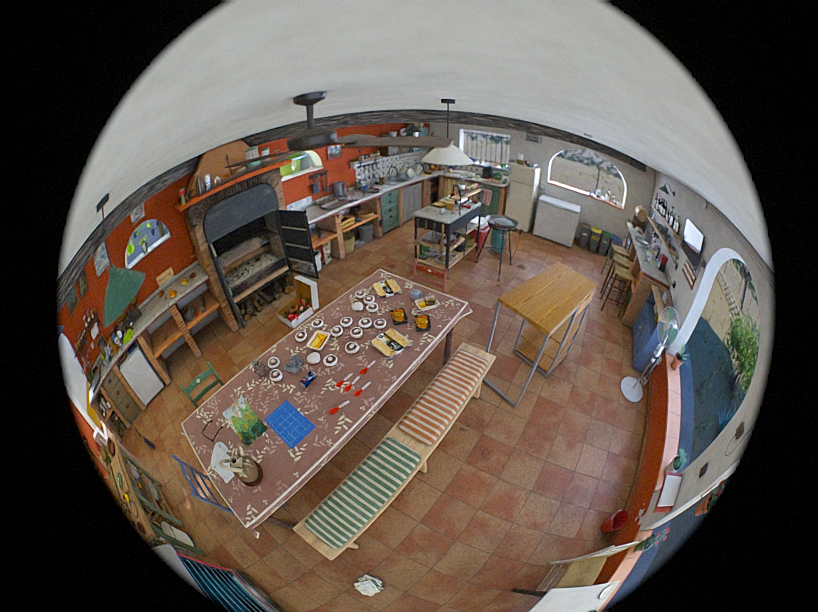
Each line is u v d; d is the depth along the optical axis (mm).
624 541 761
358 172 4841
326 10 107
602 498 1458
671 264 2505
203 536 915
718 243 1006
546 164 4954
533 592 648
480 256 4668
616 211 4478
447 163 1506
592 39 92
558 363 2750
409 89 926
